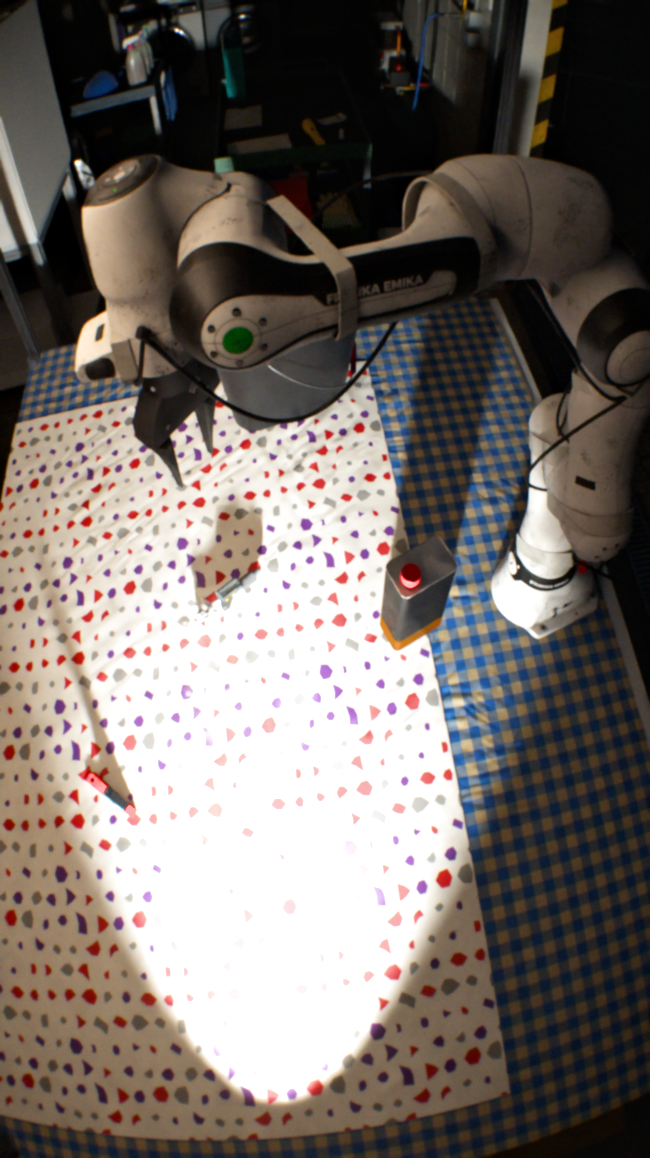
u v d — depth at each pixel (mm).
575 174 468
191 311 412
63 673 1078
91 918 870
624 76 4789
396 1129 709
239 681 1074
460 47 2313
